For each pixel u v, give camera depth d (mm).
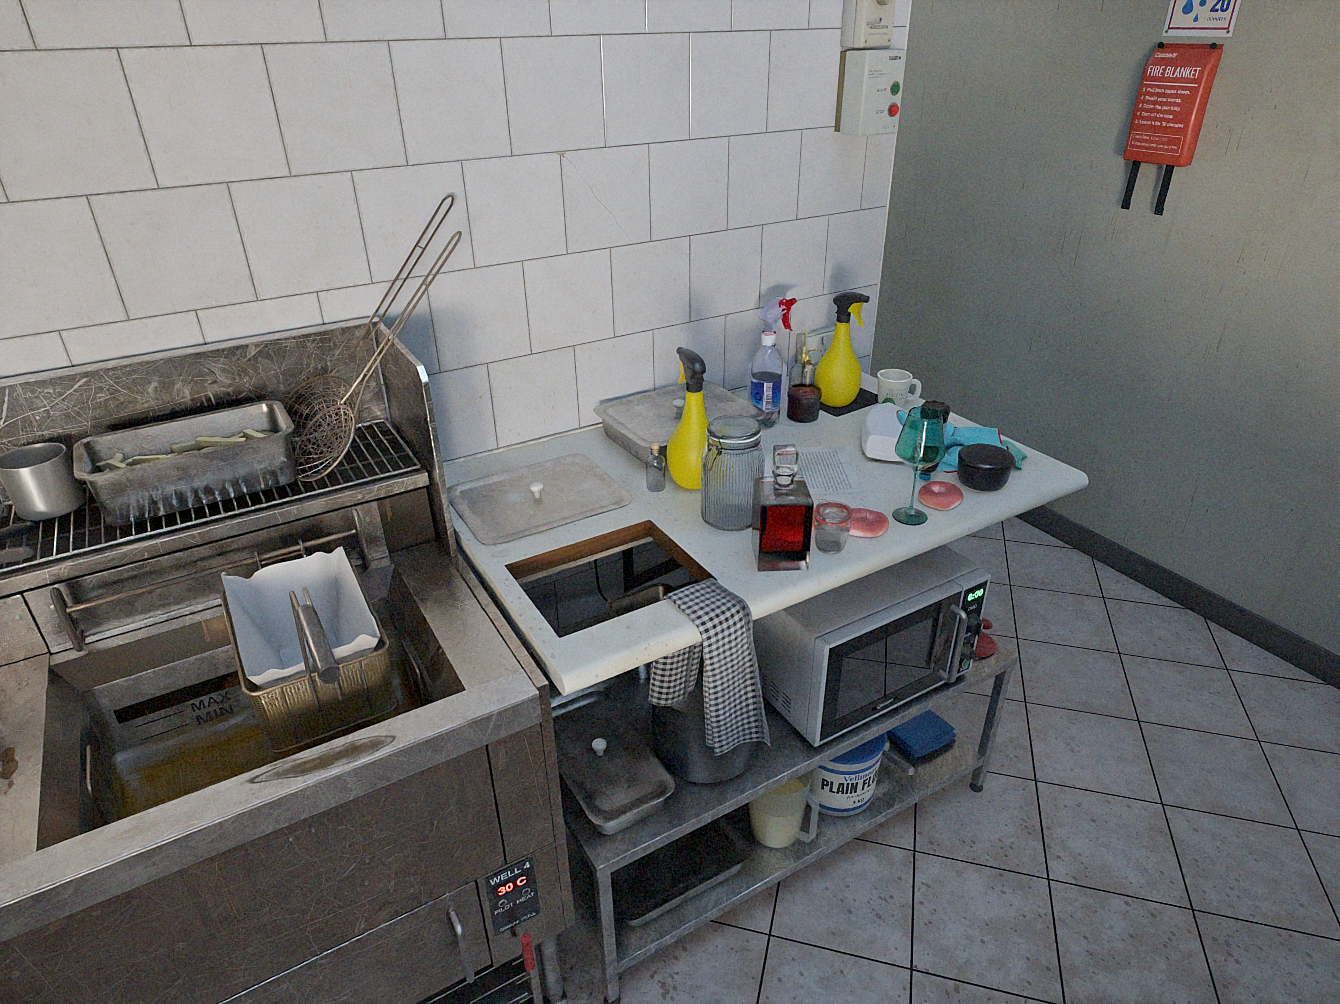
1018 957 1816
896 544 1555
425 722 1199
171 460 1343
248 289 1510
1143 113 2514
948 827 2107
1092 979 1773
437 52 1503
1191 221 2527
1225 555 2707
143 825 1052
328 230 1536
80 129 1297
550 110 1647
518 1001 1724
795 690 1732
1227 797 2176
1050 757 2300
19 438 1413
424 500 1580
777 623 1722
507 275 1745
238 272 1491
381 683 1299
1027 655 2664
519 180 1674
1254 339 2464
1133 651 2674
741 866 1870
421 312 1687
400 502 1557
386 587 1542
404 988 1396
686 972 1798
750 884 1831
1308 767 2258
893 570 1805
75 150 1305
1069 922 1884
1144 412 2814
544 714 1292
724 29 1758
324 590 1438
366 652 1275
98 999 1098
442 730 1186
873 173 2120
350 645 1240
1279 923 1876
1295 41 2190
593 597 2247
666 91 1751
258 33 1360
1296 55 2196
